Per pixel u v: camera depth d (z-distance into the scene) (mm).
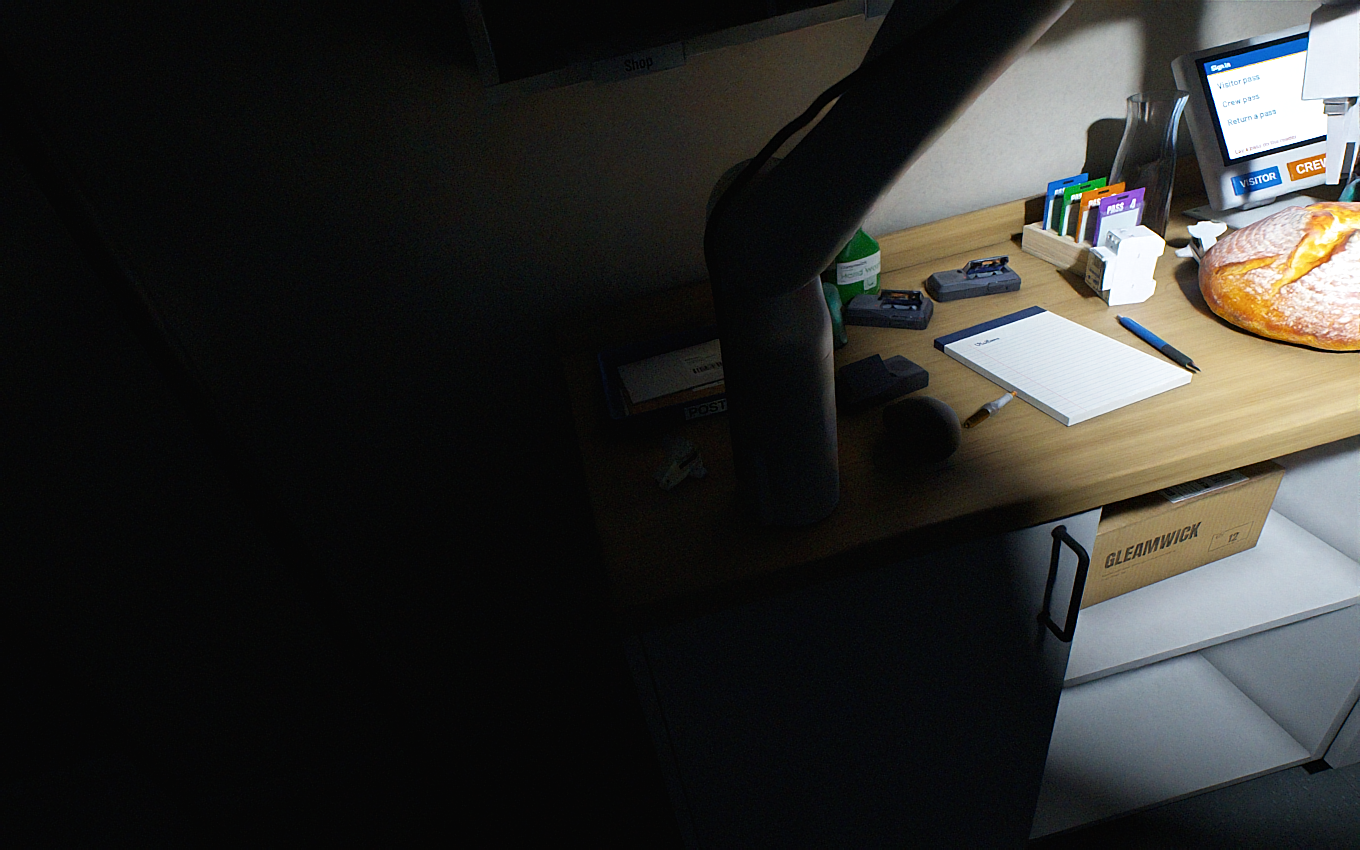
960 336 854
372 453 1126
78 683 1261
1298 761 1082
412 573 1266
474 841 1199
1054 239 975
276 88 848
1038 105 1020
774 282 504
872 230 1076
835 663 726
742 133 968
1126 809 1071
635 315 1047
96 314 945
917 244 1067
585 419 892
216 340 991
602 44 686
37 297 922
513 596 1336
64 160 597
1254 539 976
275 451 1095
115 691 1288
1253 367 710
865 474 692
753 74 932
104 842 1512
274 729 1410
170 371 693
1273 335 726
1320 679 1035
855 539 621
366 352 1037
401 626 1326
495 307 1036
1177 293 859
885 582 675
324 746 1461
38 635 1196
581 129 930
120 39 797
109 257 633
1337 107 652
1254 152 915
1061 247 965
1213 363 729
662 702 710
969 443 700
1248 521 951
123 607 1196
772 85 943
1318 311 685
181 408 1033
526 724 1517
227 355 1004
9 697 1962
